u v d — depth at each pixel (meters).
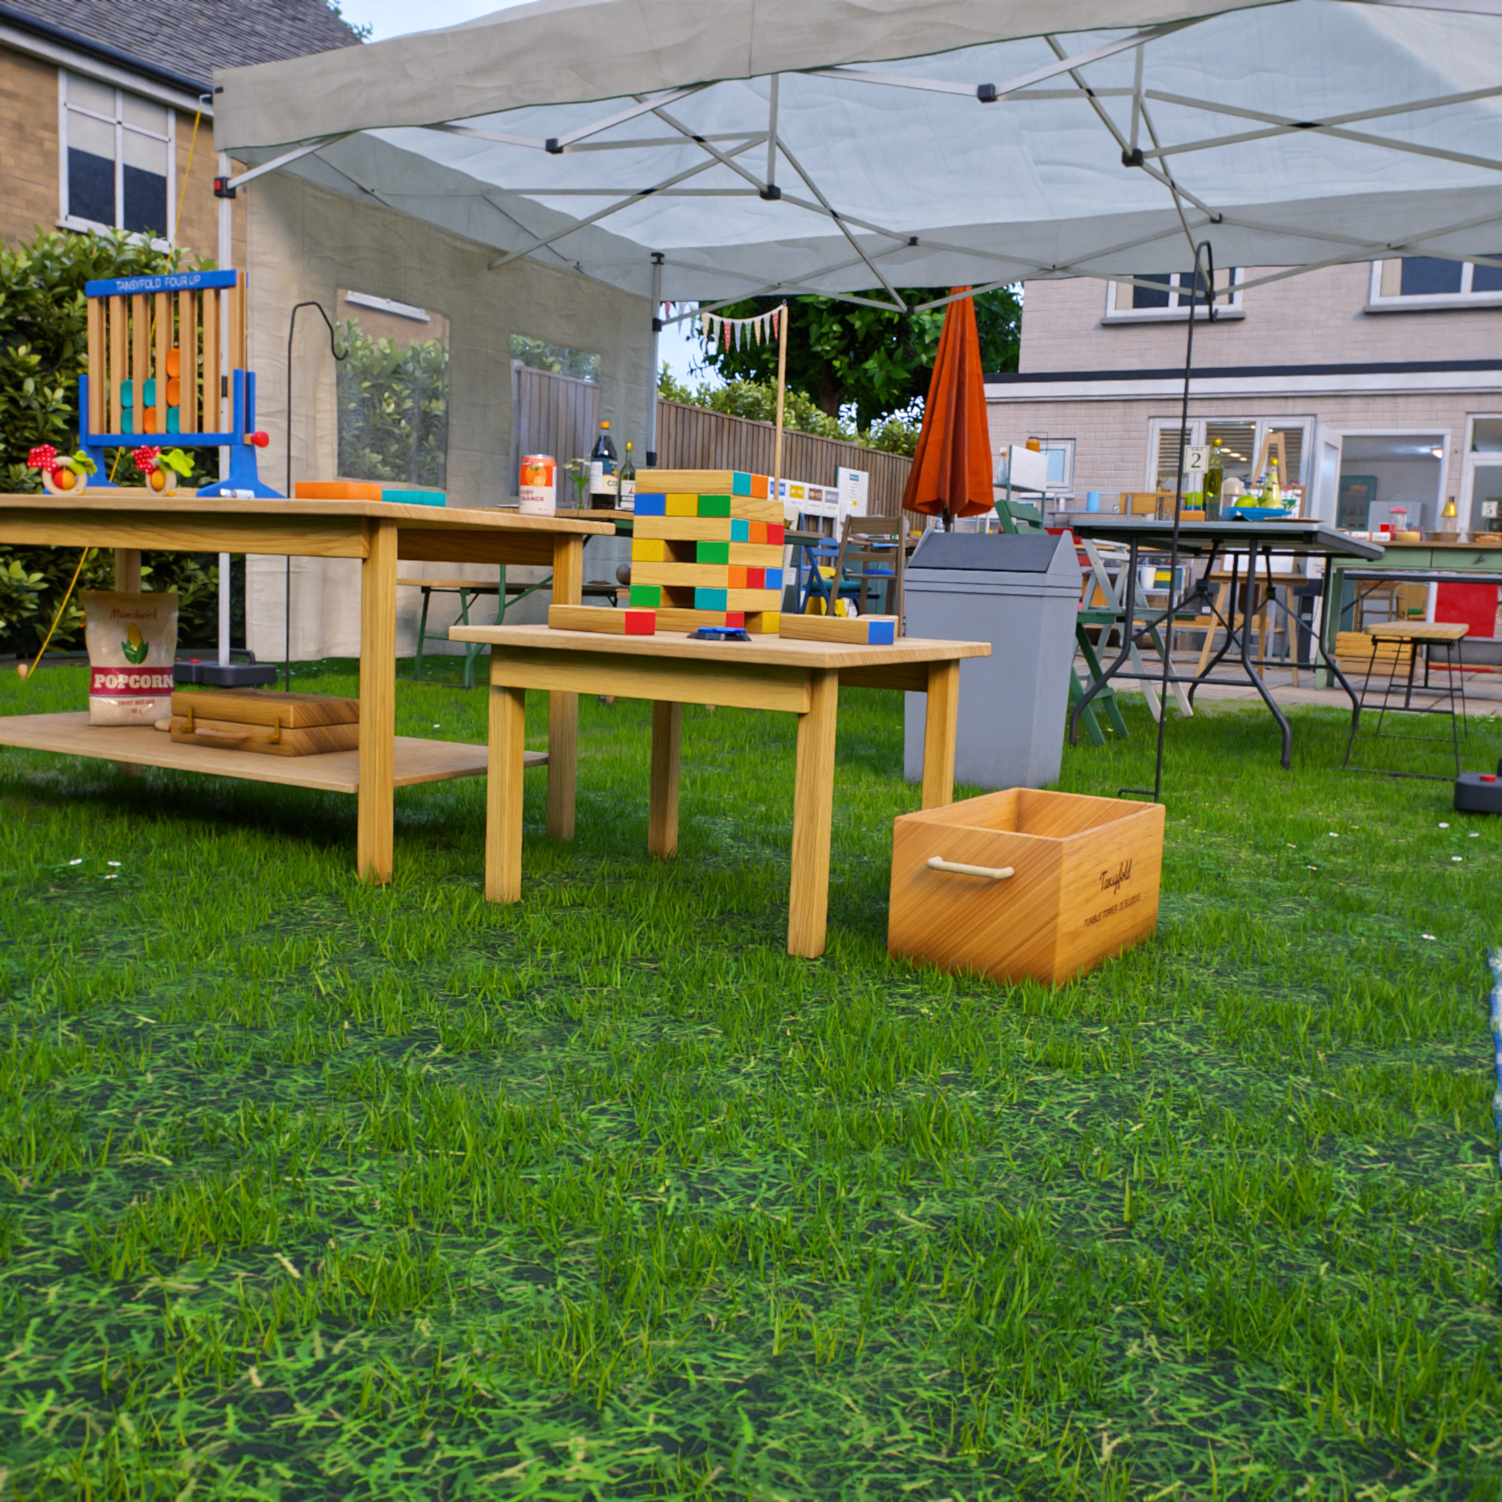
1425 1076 1.617
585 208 7.394
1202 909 2.435
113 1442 0.834
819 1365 0.967
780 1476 0.846
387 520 2.289
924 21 4.170
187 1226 1.117
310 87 5.253
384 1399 0.906
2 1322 0.977
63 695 5.149
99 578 7.105
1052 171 6.726
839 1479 0.845
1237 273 15.033
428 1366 0.946
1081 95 4.806
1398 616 16.288
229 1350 0.955
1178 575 14.050
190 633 7.729
